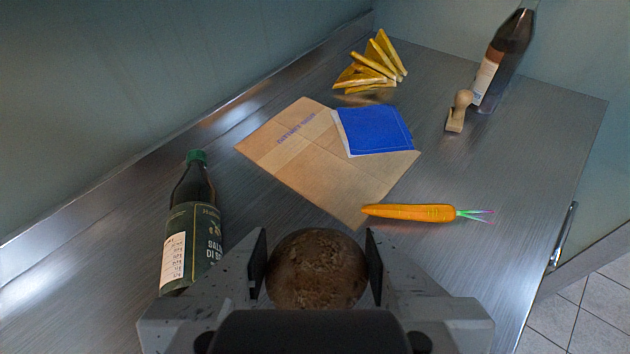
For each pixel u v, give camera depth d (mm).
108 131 467
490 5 673
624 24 555
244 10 549
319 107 645
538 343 1090
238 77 613
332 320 54
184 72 517
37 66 366
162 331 83
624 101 623
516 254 413
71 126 425
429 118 607
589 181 767
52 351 368
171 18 459
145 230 473
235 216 481
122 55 431
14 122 375
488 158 529
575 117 584
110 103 450
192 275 343
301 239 138
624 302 1161
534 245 420
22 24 339
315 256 128
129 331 378
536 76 700
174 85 515
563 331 1110
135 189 515
